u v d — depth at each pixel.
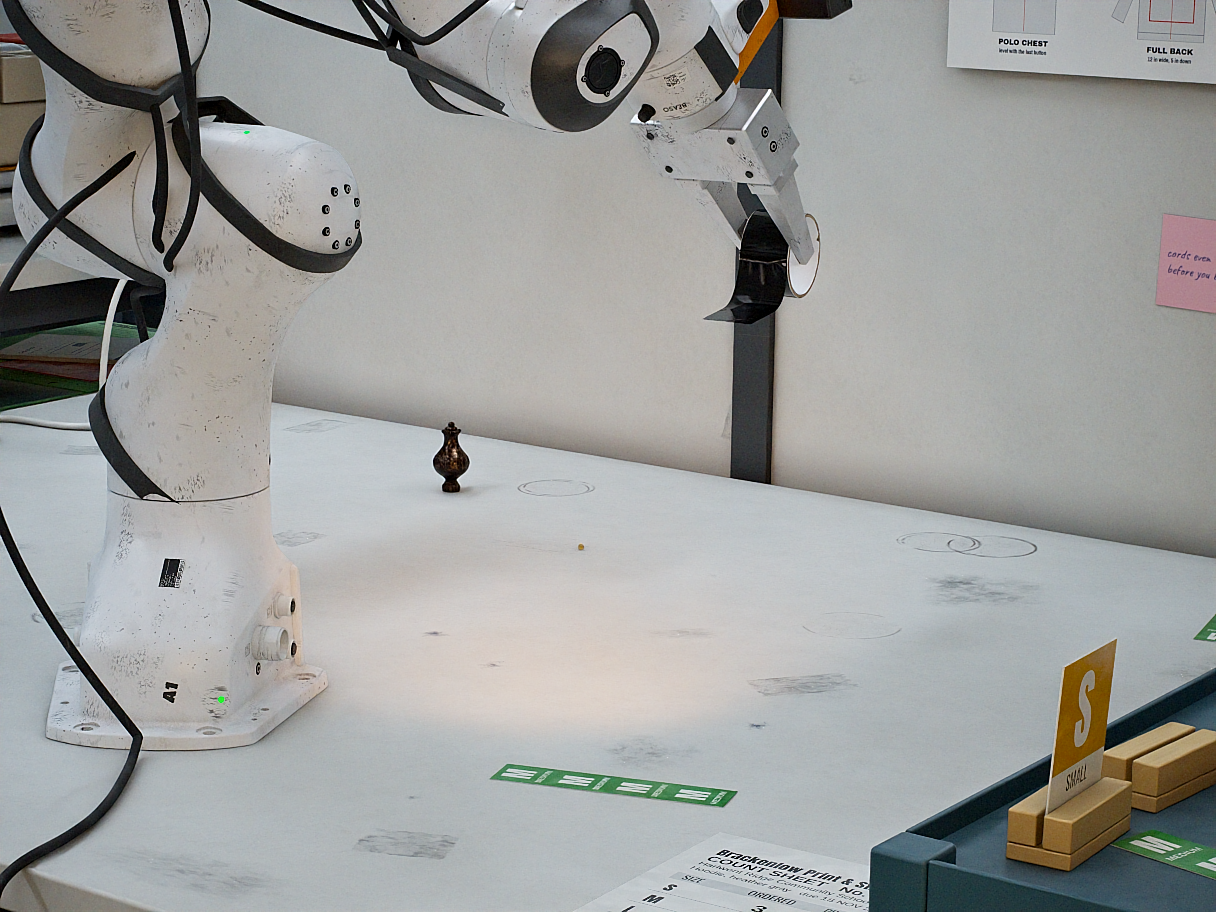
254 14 2.926
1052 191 2.424
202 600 1.871
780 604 2.205
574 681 1.994
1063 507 2.467
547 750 1.841
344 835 1.678
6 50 3.235
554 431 2.783
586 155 2.707
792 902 1.580
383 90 2.841
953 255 2.491
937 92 2.474
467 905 1.570
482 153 2.780
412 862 1.635
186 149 1.843
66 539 2.378
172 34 1.793
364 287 2.898
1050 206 2.428
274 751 1.831
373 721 1.897
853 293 2.557
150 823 1.694
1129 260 2.392
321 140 2.900
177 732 1.836
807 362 2.598
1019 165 2.439
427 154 2.821
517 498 2.551
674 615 2.169
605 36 1.958
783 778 1.792
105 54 1.781
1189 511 2.397
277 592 1.937
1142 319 2.394
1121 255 2.396
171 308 1.865
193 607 1.866
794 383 2.610
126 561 1.895
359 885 1.598
